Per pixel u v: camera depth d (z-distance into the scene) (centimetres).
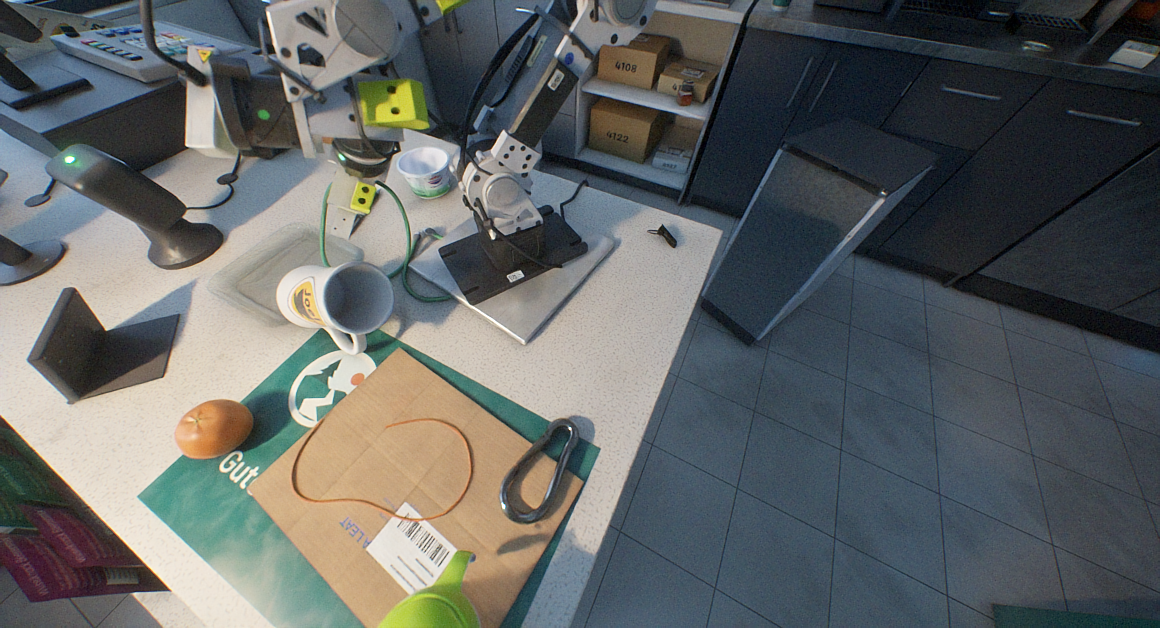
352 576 34.0
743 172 174.4
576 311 52.6
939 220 150.6
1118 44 111.1
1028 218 136.6
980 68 115.5
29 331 50.4
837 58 129.6
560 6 37.4
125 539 36.1
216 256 58.9
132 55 71.2
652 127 195.1
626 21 35.0
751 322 141.4
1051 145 120.3
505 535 35.9
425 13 28.6
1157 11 116.0
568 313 52.4
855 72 130.0
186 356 48.1
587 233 60.6
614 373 46.8
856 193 91.5
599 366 47.4
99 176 45.5
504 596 33.1
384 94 31.9
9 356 48.1
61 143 62.8
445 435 41.7
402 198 67.8
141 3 24.4
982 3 115.8
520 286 53.8
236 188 69.5
